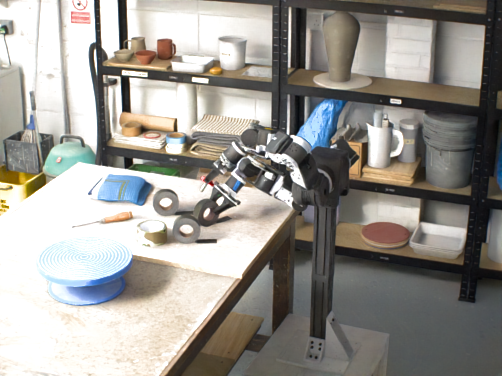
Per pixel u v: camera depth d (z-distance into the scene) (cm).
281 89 450.9
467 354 411.4
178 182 359.1
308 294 465.2
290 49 490.7
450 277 480.4
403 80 456.6
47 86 553.9
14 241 314.3
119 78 534.2
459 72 462.5
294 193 287.2
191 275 292.8
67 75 546.0
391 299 459.7
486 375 395.1
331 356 324.8
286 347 331.6
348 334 341.4
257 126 283.7
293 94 449.8
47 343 254.4
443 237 475.0
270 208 336.4
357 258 501.7
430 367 402.4
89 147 516.3
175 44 513.4
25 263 299.2
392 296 462.6
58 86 551.1
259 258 305.5
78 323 264.8
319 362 321.0
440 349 416.0
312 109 498.8
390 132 446.9
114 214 331.3
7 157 535.1
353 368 320.3
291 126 489.2
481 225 439.1
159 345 254.5
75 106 551.9
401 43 452.7
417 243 457.9
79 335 258.7
